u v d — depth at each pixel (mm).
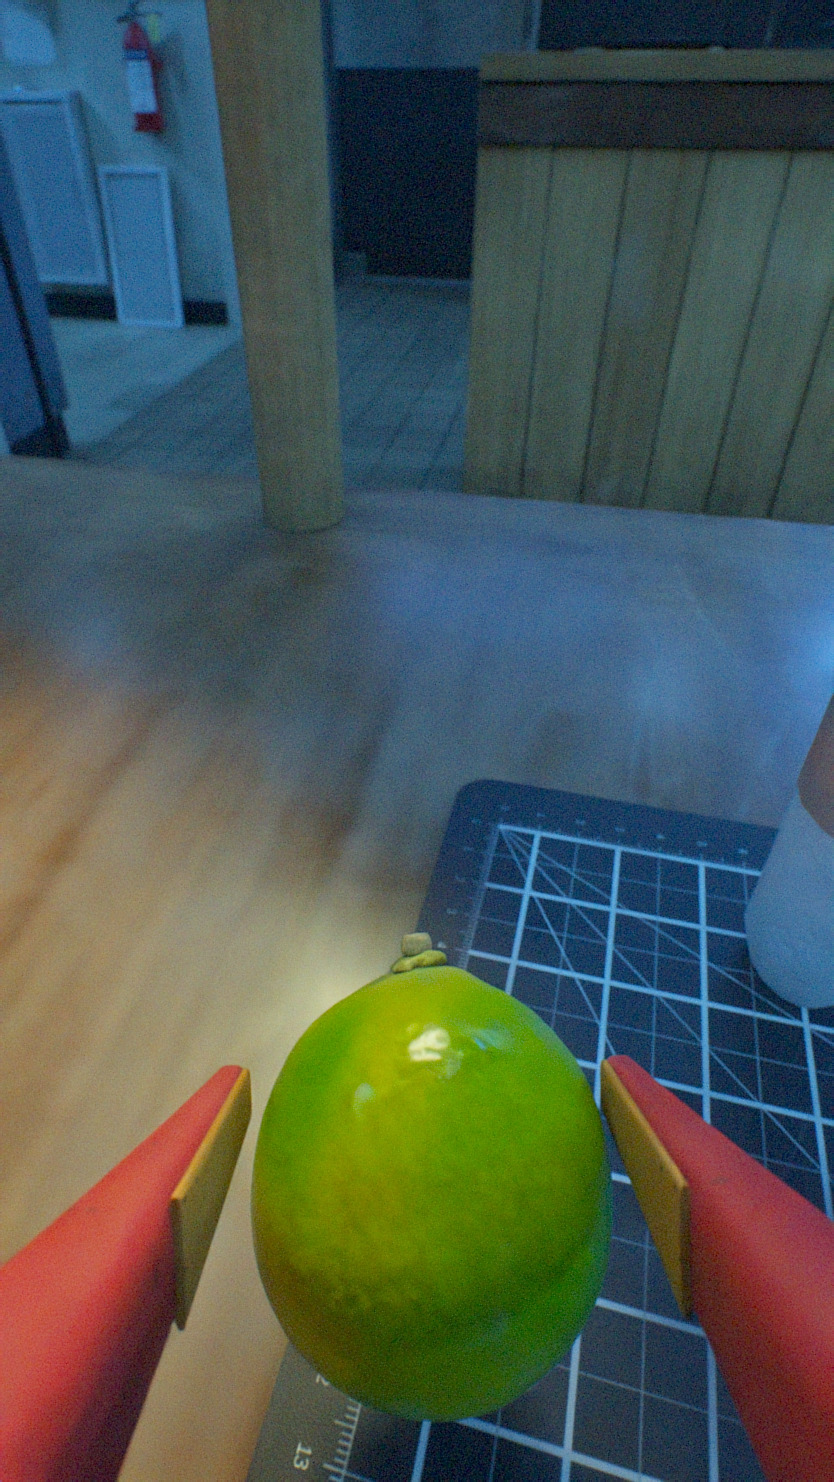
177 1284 90
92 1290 73
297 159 342
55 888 255
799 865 196
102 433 2685
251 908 249
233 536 442
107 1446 70
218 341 3542
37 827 275
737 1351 76
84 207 3484
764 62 1340
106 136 3379
